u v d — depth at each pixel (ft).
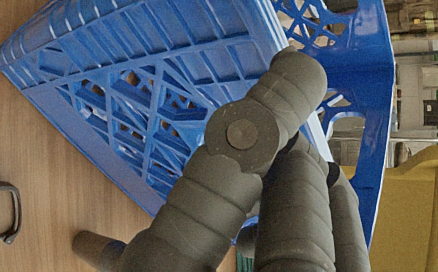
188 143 0.756
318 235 0.216
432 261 2.735
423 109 10.057
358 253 0.249
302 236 0.210
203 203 0.222
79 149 1.145
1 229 0.941
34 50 0.724
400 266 3.218
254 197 0.238
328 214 0.252
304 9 1.494
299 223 0.218
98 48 0.628
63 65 0.746
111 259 0.993
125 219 1.360
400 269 3.199
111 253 1.007
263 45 0.444
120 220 1.339
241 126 0.236
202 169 0.231
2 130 0.952
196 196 0.224
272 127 0.236
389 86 1.417
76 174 1.178
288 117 0.245
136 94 0.717
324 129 1.464
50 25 0.636
